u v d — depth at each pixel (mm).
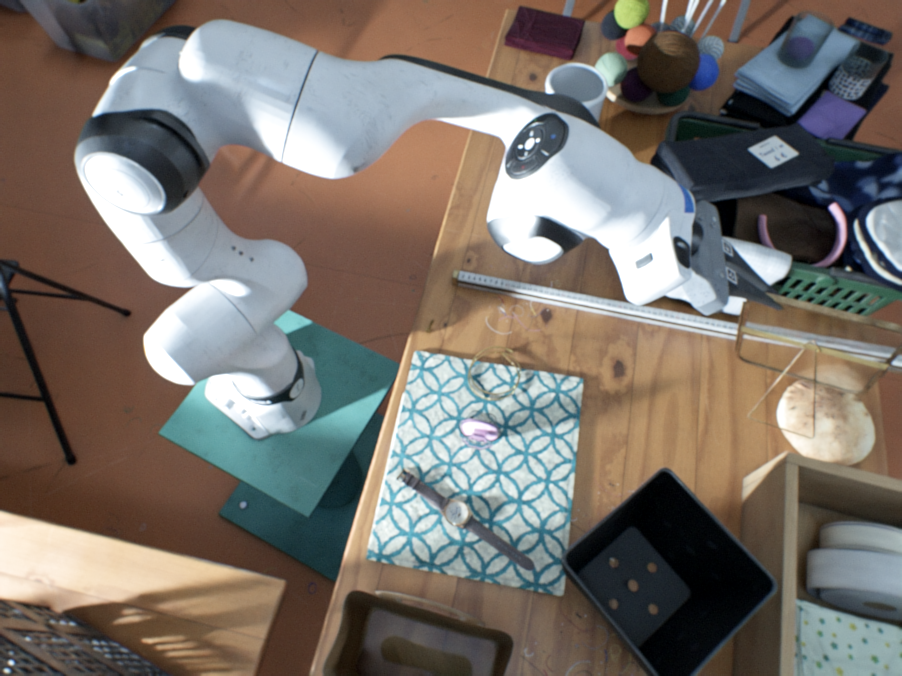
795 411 982
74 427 1778
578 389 1023
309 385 1146
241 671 827
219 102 546
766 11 2720
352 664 826
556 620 862
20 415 1793
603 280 1130
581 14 2693
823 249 1006
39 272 2026
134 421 1789
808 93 1190
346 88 560
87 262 2048
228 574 884
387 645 843
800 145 1015
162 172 559
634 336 1076
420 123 2369
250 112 548
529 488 943
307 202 2180
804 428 969
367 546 905
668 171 986
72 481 1705
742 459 974
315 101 549
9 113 2365
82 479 1708
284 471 1126
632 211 573
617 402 1017
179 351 821
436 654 839
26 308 1962
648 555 899
